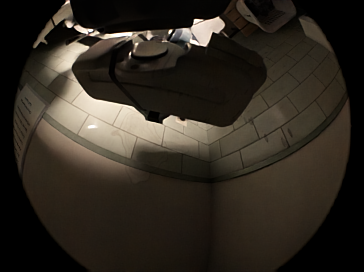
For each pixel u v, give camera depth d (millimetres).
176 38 182
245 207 268
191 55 59
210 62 59
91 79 81
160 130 438
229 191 361
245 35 549
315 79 128
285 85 279
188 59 58
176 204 315
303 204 89
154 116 152
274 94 328
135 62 61
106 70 69
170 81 79
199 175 441
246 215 245
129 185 263
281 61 298
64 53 217
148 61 63
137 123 384
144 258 129
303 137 180
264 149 309
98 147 250
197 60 58
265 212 194
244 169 347
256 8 260
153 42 80
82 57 51
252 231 183
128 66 58
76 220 93
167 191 325
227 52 58
